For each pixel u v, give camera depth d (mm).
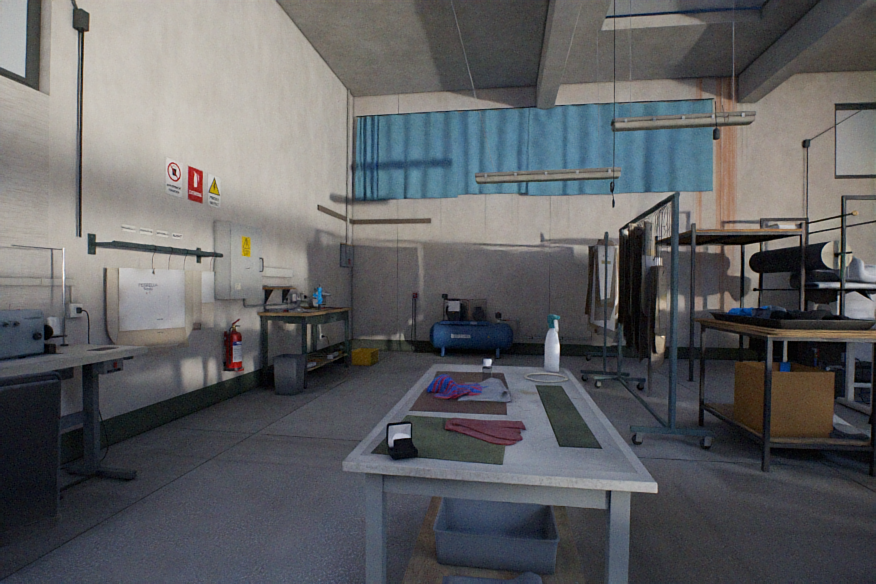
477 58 6770
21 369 1943
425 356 7495
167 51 3660
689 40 6167
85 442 2641
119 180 3223
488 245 7838
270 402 4433
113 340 3093
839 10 4887
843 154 7011
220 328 4422
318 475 2722
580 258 7596
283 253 5680
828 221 6979
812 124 6994
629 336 4192
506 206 7779
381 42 6337
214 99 4279
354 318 8242
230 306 4583
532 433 1185
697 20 5776
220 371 4426
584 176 4698
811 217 7018
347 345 6405
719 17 5733
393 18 5759
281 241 5625
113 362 2427
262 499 2402
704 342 3713
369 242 8177
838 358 4598
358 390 4990
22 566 1768
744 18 5685
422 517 2232
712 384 5376
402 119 7952
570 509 2318
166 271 3345
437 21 5820
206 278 3748
